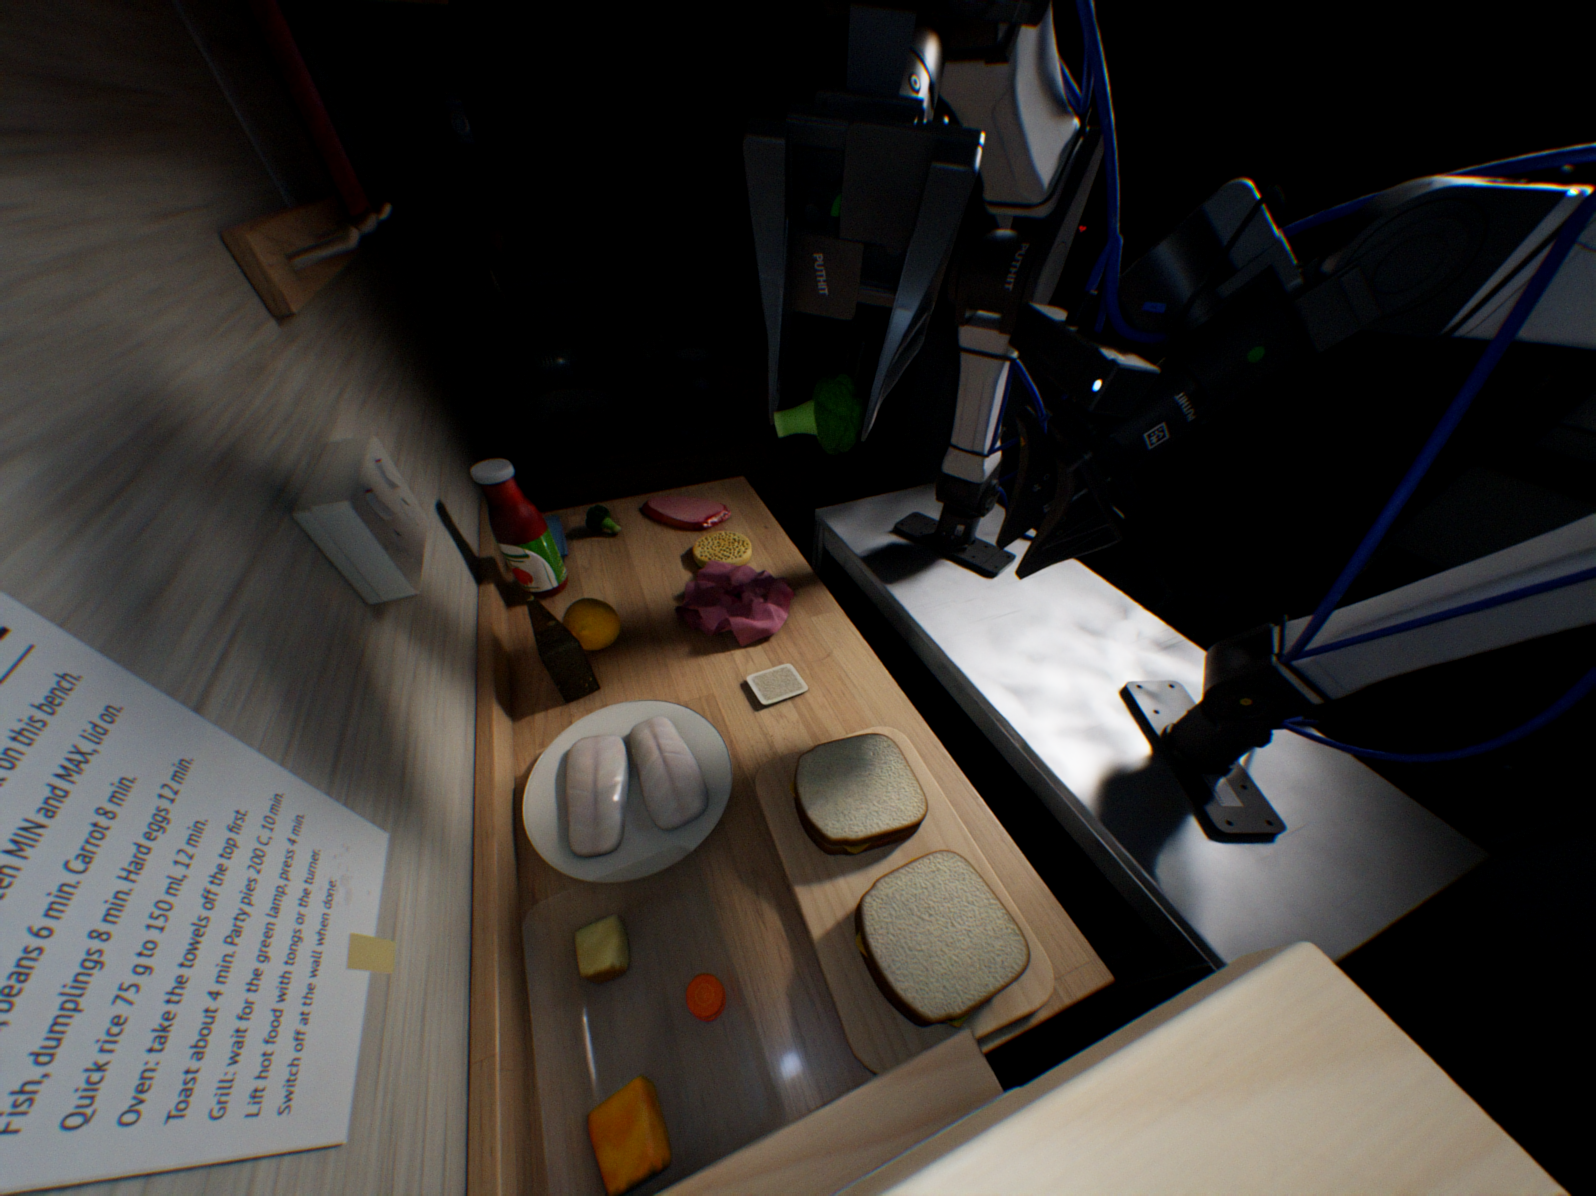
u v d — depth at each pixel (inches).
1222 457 114.05
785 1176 8.49
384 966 9.94
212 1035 6.49
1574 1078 39.51
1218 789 19.45
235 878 7.45
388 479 14.12
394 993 10.16
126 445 7.95
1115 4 180.16
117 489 7.58
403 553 13.84
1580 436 34.80
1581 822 42.30
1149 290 12.13
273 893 8.00
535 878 16.48
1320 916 16.68
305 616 10.98
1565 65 87.58
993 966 13.11
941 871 14.80
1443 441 8.77
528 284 66.36
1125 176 192.55
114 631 6.91
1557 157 9.58
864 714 21.06
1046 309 13.11
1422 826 18.82
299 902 8.44
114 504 7.46
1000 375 20.98
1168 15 167.69
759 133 8.24
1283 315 11.50
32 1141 4.69
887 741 17.96
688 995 13.67
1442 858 18.00
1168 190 179.52
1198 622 76.01
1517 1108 38.08
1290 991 3.32
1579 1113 37.89
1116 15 180.81
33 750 5.57
